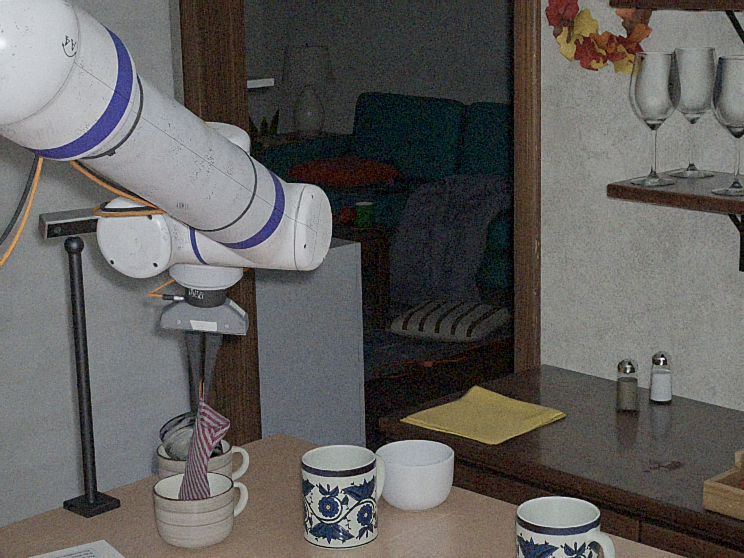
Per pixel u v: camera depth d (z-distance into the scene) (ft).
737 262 8.375
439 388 18.455
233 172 5.140
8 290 10.778
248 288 12.091
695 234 8.540
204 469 6.727
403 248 22.496
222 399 12.073
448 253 22.057
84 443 7.254
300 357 12.772
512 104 23.281
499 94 24.610
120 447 11.662
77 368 7.176
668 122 8.539
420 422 8.402
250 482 7.646
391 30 26.099
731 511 6.986
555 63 9.039
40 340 11.023
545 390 8.945
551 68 9.067
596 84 8.850
